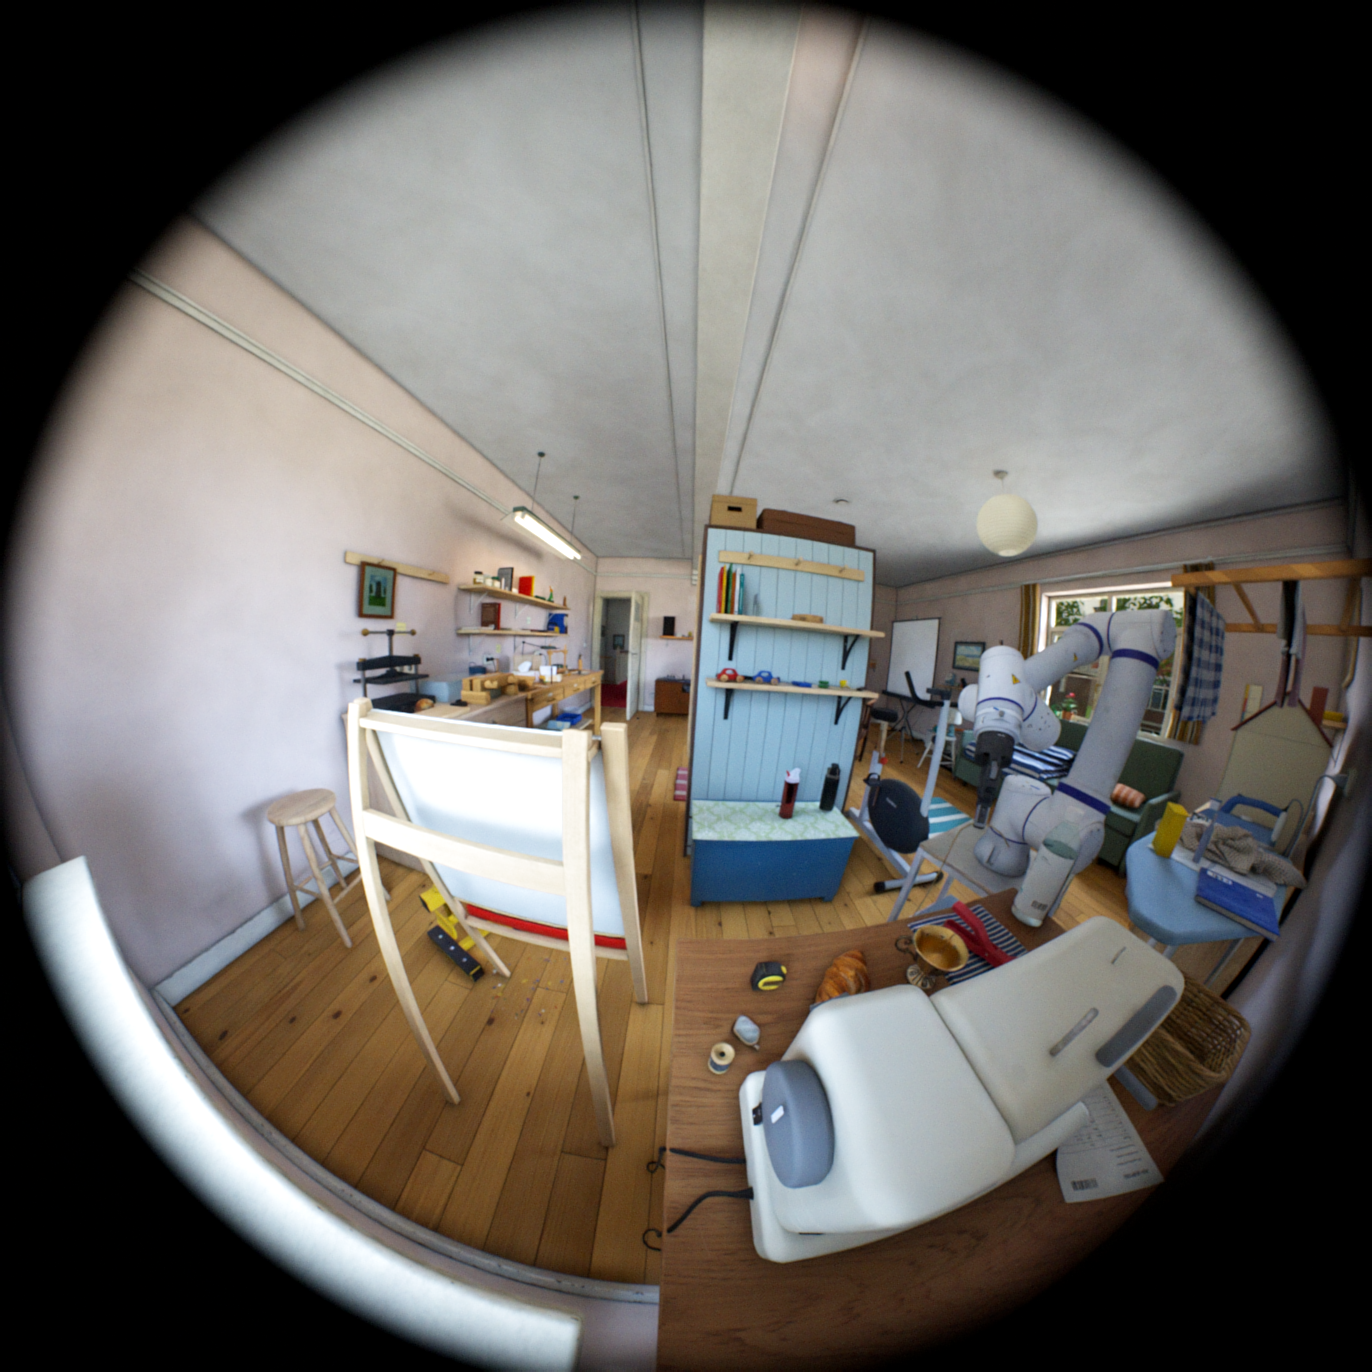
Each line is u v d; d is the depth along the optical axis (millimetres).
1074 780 460
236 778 505
